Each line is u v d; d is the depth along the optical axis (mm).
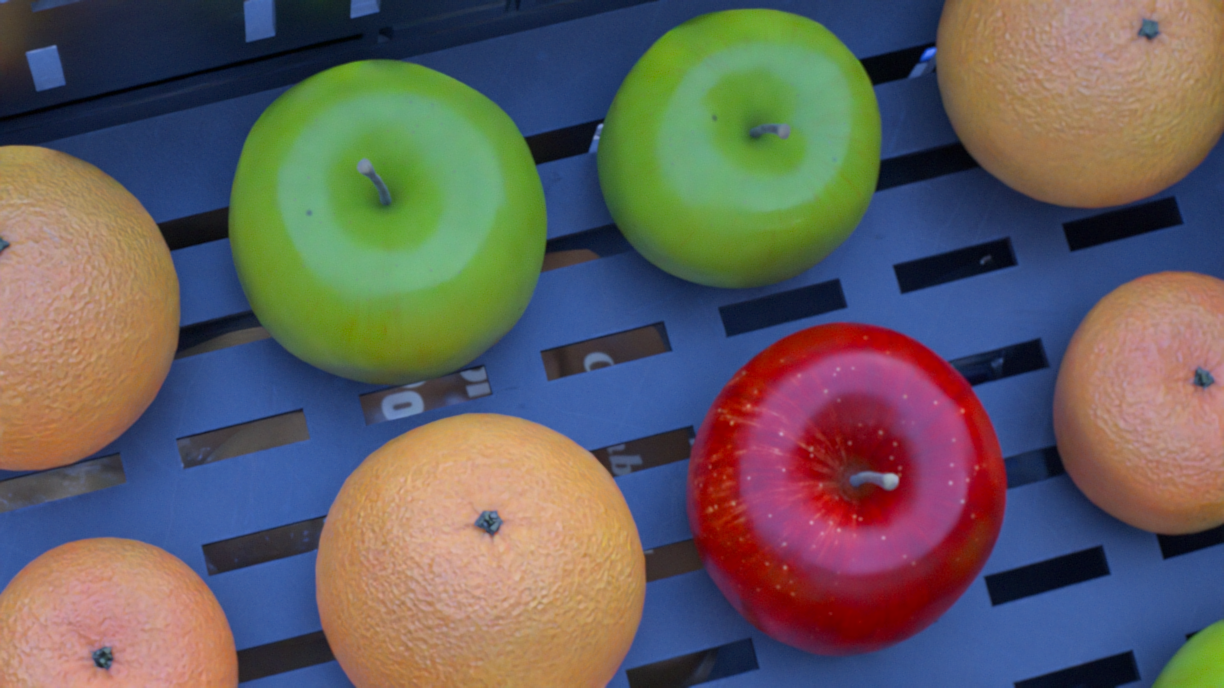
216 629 639
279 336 661
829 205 649
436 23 688
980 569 633
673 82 653
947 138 704
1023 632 674
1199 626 674
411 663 613
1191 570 677
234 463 685
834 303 901
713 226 648
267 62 686
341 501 635
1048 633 673
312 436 687
